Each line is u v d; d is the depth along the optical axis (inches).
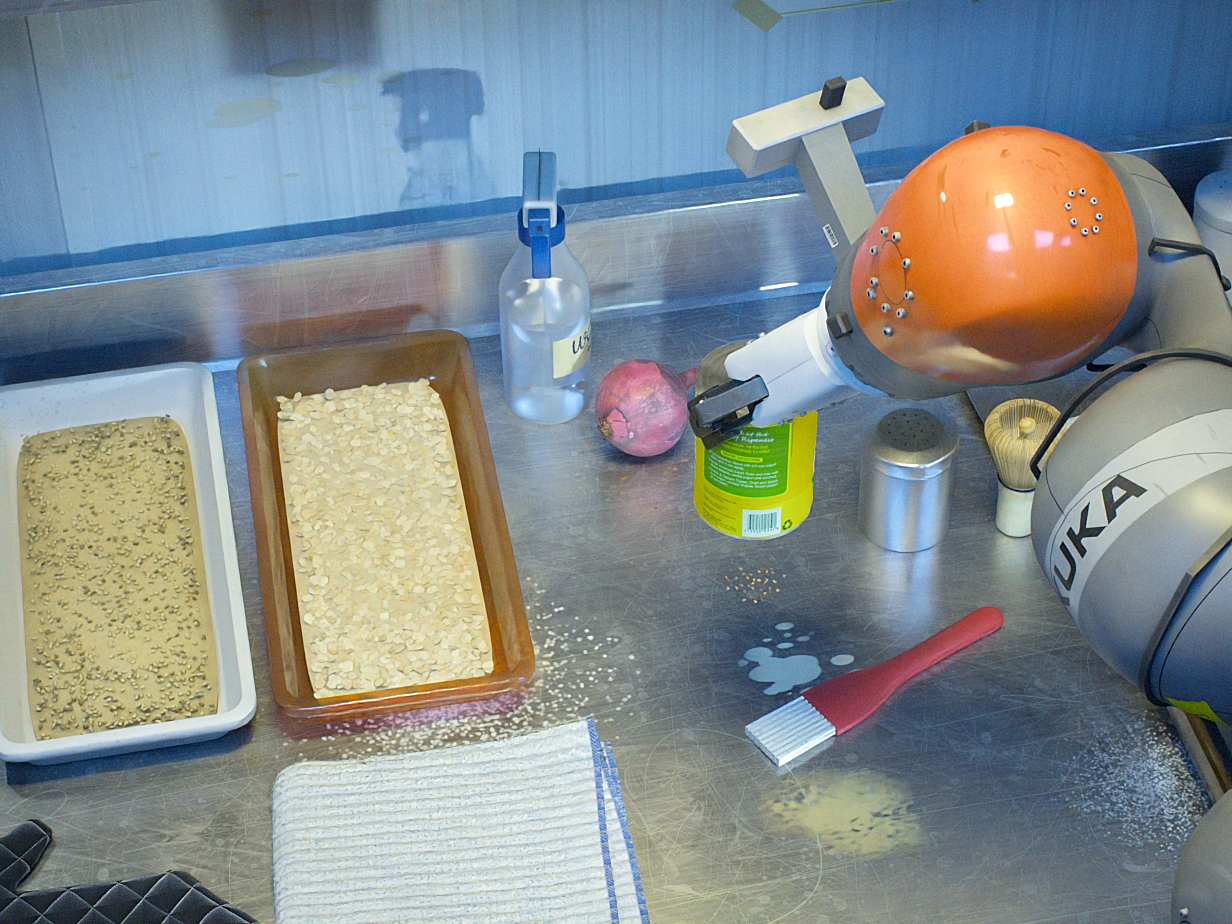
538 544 81.63
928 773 75.00
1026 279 54.06
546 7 82.98
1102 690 77.10
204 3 80.71
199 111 83.15
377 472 83.20
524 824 72.92
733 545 81.48
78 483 83.09
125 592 79.71
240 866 73.04
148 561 80.68
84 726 76.02
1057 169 54.78
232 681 76.62
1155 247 56.74
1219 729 74.30
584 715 76.72
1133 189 56.83
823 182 61.47
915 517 80.19
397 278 86.62
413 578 79.99
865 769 75.14
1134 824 73.61
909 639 78.62
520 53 83.90
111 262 86.23
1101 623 51.14
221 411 86.11
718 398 63.92
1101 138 89.12
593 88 85.24
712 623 79.19
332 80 83.25
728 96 86.39
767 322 88.82
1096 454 51.42
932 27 86.09
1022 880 72.31
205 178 84.79
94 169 83.82
